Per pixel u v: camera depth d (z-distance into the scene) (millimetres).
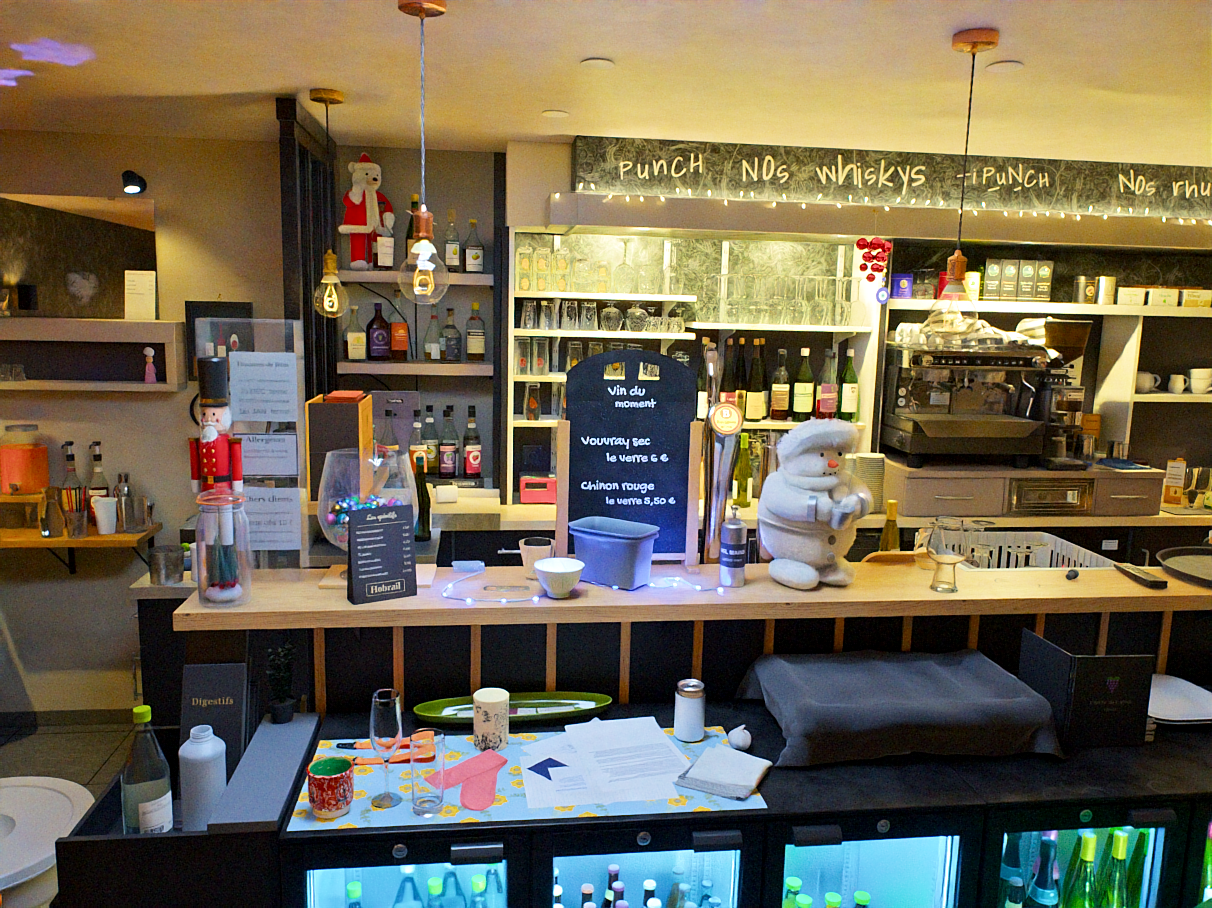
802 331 4211
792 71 2488
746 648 2319
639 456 2385
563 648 2257
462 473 4050
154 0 2027
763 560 2560
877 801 1842
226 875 1726
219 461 2113
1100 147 3468
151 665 3126
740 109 2971
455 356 3815
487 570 2396
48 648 4000
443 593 2182
